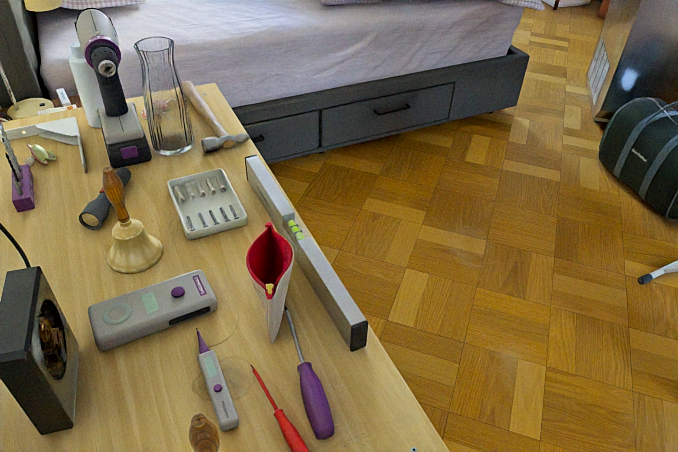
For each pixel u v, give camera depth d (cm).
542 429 144.7
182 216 87.4
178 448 58.6
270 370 66.5
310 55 207.8
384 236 201.7
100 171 96.7
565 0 400.5
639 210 218.4
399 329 169.1
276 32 197.8
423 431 61.0
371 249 196.1
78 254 80.6
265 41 195.8
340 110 223.5
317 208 212.9
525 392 153.2
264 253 73.8
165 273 78.3
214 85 122.9
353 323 66.2
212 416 61.6
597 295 182.3
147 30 193.5
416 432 60.9
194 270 78.9
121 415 61.3
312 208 212.8
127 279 77.1
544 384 155.4
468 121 268.0
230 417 59.7
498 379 156.3
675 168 201.9
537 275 188.7
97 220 83.5
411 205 216.1
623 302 180.2
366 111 229.8
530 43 346.9
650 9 223.0
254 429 60.6
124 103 99.0
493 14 233.0
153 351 68.0
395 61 226.2
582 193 225.9
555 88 299.1
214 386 62.3
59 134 105.2
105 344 66.6
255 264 71.0
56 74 170.6
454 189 225.1
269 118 210.9
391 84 226.7
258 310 73.6
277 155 223.7
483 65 242.9
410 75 230.9
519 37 353.9
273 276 78.0
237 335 70.4
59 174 95.6
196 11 209.1
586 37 358.7
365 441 59.9
